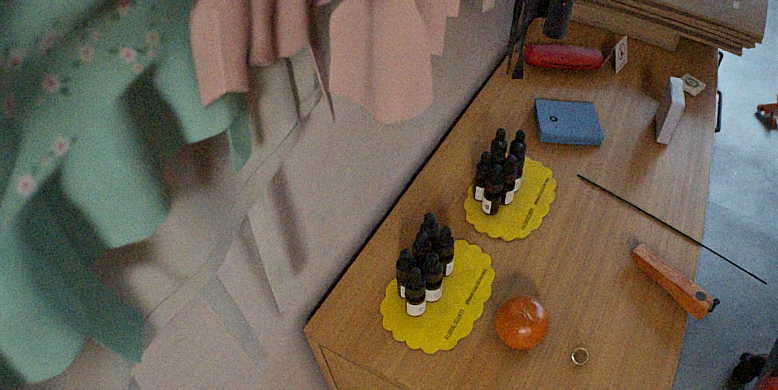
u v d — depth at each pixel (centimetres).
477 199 70.2
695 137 78.8
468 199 70.9
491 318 58.6
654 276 59.7
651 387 51.2
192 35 19.5
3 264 13.2
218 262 31.8
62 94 15.7
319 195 53.6
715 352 92.8
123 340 20.7
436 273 55.7
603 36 101.1
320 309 60.4
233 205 33.4
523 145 68.7
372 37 21.5
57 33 14.2
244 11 19.8
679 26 92.7
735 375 87.7
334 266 63.9
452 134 80.7
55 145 15.4
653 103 85.2
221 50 19.7
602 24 102.6
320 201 54.3
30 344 14.5
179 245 27.1
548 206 69.4
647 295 59.3
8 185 13.7
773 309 97.9
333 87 26.9
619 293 59.8
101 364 21.6
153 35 19.3
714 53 97.4
